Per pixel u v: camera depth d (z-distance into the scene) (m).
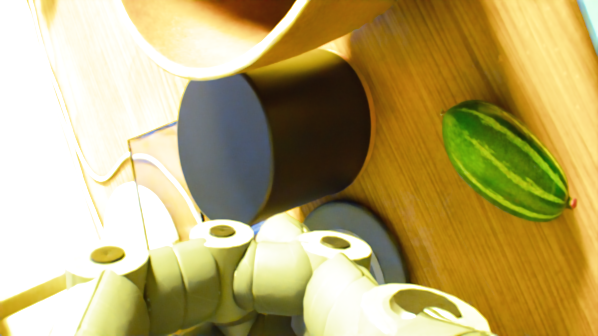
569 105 0.230
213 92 0.239
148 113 0.455
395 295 0.076
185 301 0.094
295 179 0.242
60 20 0.545
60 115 0.568
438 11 0.266
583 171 0.231
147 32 0.193
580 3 0.168
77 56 0.530
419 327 0.063
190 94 0.250
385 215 0.309
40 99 0.593
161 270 0.091
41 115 0.586
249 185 0.234
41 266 0.512
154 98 0.446
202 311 0.097
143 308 0.083
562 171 0.221
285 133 0.228
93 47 0.504
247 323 0.111
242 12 0.238
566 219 0.239
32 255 0.510
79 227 0.565
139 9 0.199
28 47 0.609
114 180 0.515
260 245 0.104
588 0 0.163
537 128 0.242
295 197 0.254
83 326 0.066
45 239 0.528
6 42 0.587
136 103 0.466
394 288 0.082
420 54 0.277
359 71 0.302
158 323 0.090
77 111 0.547
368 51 0.298
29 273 0.499
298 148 0.237
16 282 0.485
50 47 0.572
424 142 0.284
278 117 0.226
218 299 0.100
